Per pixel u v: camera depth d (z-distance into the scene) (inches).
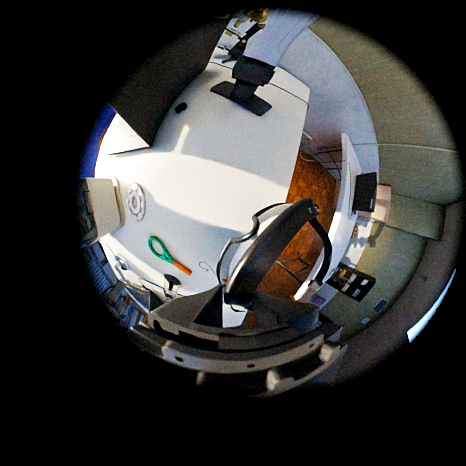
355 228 65.10
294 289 75.70
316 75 5.75
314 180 56.32
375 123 9.17
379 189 37.34
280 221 3.23
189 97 2.92
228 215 8.26
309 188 54.86
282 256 53.64
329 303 62.76
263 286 51.72
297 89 8.91
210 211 7.39
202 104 4.26
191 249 6.62
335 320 37.90
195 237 6.83
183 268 5.66
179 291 5.08
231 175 7.83
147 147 2.25
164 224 4.95
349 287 54.61
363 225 69.49
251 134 7.85
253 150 8.32
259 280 2.45
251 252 2.60
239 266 2.38
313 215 4.19
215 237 7.86
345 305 44.23
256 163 8.73
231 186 8.00
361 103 6.82
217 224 7.84
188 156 5.49
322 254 21.99
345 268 65.34
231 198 8.18
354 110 10.67
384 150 14.95
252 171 8.69
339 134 24.83
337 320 35.92
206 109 4.77
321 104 15.27
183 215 6.08
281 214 3.45
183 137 4.65
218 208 7.72
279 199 10.62
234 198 8.31
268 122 8.34
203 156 6.23
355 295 39.45
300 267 67.49
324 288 81.13
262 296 2.04
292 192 48.81
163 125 2.73
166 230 5.09
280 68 5.62
